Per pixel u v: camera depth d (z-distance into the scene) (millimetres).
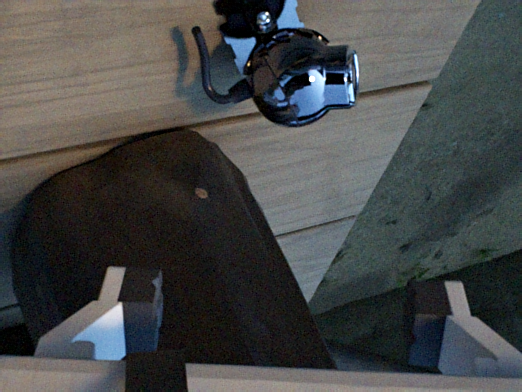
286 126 380
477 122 2344
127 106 396
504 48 2092
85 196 395
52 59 352
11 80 351
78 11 338
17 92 358
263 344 357
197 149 413
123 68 375
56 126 385
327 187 541
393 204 2504
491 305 3123
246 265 380
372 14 422
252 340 356
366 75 462
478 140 2437
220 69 404
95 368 200
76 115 385
